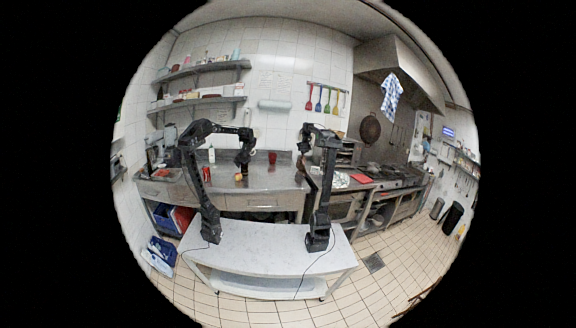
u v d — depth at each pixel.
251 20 0.857
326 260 0.576
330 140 0.566
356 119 1.598
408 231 1.562
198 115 1.178
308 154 1.625
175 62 0.796
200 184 0.484
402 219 1.775
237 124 1.331
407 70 0.722
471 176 0.792
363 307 0.613
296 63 1.222
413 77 0.758
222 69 1.040
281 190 0.959
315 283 0.818
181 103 0.865
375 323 0.340
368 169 1.467
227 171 1.094
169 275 0.516
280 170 1.245
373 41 0.860
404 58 0.671
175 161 1.040
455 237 0.852
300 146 1.090
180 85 0.968
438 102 0.961
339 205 1.248
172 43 0.577
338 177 1.188
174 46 0.649
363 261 1.205
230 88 0.988
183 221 1.019
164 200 0.767
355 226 1.345
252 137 0.855
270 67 1.186
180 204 0.820
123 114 0.273
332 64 1.291
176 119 1.102
